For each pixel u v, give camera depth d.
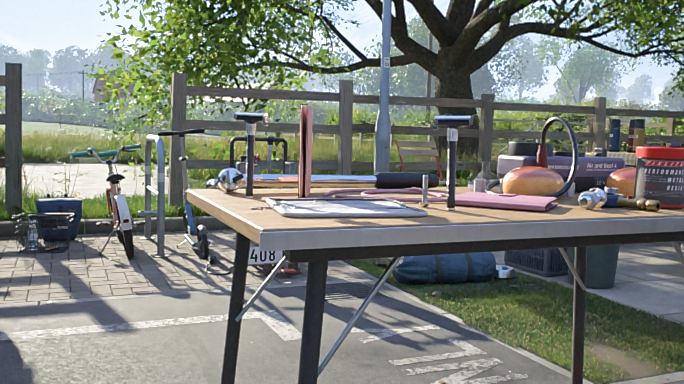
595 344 2.741
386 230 0.755
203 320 2.924
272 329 2.825
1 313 2.945
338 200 0.987
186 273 3.858
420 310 3.196
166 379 2.233
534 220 0.842
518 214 0.894
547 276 4.052
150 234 5.001
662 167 1.011
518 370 2.416
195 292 3.421
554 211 0.943
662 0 13.243
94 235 5.098
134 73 7.993
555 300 3.429
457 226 0.793
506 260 4.369
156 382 2.205
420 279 3.685
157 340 2.636
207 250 4.245
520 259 4.290
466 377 2.328
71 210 4.768
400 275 3.706
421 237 0.774
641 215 0.924
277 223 0.743
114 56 7.117
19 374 2.240
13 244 4.618
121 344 2.576
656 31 8.758
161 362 2.393
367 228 0.745
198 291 3.444
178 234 5.243
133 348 2.534
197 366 2.363
